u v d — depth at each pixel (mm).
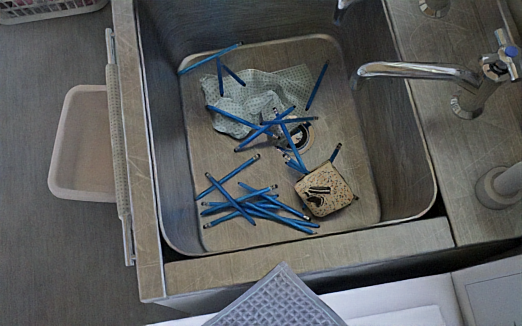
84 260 1582
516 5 725
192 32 969
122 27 788
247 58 1020
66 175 1601
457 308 633
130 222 882
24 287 1561
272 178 942
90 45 1818
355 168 943
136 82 758
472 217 682
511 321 561
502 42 603
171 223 740
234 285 664
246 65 1016
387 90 817
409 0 789
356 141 960
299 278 709
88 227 1614
